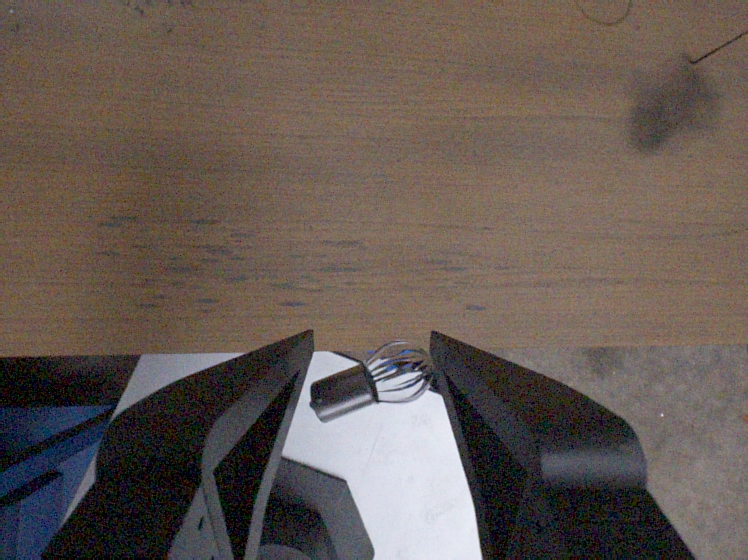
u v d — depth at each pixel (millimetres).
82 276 310
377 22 363
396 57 361
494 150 363
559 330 352
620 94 385
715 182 387
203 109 335
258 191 333
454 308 342
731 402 1323
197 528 65
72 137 320
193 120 333
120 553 56
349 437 440
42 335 302
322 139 345
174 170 327
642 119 384
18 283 304
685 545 57
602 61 386
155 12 339
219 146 333
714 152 390
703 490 1278
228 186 331
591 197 369
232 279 322
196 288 319
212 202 328
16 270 305
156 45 336
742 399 1329
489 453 103
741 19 412
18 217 309
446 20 371
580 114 377
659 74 392
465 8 375
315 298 329
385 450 443
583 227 365
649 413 1284
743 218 386
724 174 389
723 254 379
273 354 110
